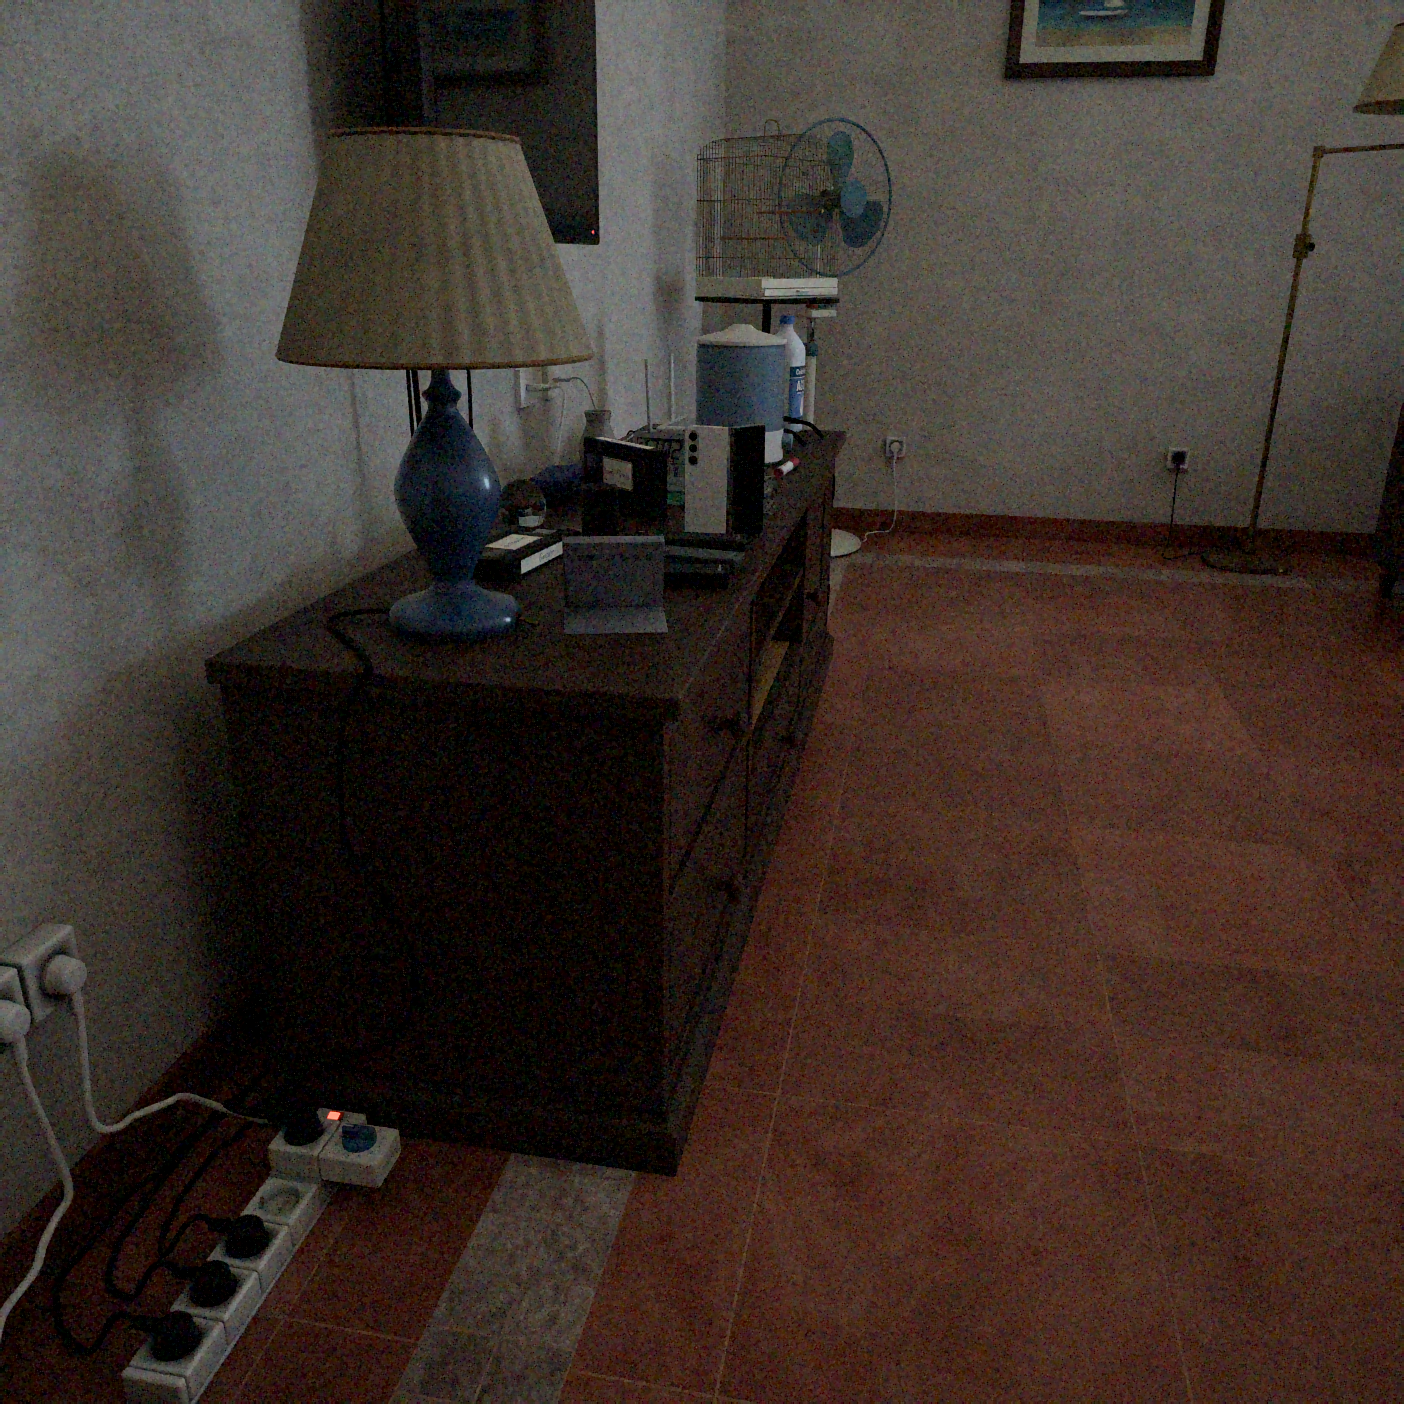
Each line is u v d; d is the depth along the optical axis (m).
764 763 1.879
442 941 1.229
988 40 3.703
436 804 1.173
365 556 1.661
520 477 2.258
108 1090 1.203
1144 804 2.136
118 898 1.195
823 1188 1.243
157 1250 1.156
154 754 1.234
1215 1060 1.451
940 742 2.400
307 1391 1.014
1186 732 2.467
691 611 1.321
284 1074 1.321
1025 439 4.088
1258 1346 1.068
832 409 4.177
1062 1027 1.510
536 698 1.089
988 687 2.714
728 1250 1.164
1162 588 3.561
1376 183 3.637
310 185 1.445
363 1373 1.031
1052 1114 1.356
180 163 1.201
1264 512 4.022
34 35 1.000
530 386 2.212
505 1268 1.140
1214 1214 1.216
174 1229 1.181
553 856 1.168
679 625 1.270
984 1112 1.357
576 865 1.166
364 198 1.028
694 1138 1.312
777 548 1.657
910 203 3.903
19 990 1.025
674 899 1.215
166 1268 1.135
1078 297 3.904
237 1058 1.414
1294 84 3.590
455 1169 1.263
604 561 1.269
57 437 1.062
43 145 1.019
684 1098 1.294
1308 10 3.520
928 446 4.158
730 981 1.559
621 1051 1.233
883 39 3.756
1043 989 1.589
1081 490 4.111
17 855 1.054
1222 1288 1.128
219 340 1.288
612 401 2.849
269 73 1.341
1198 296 3.836
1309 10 3.520
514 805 1.156
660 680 1.104
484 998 1.243
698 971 1.407
